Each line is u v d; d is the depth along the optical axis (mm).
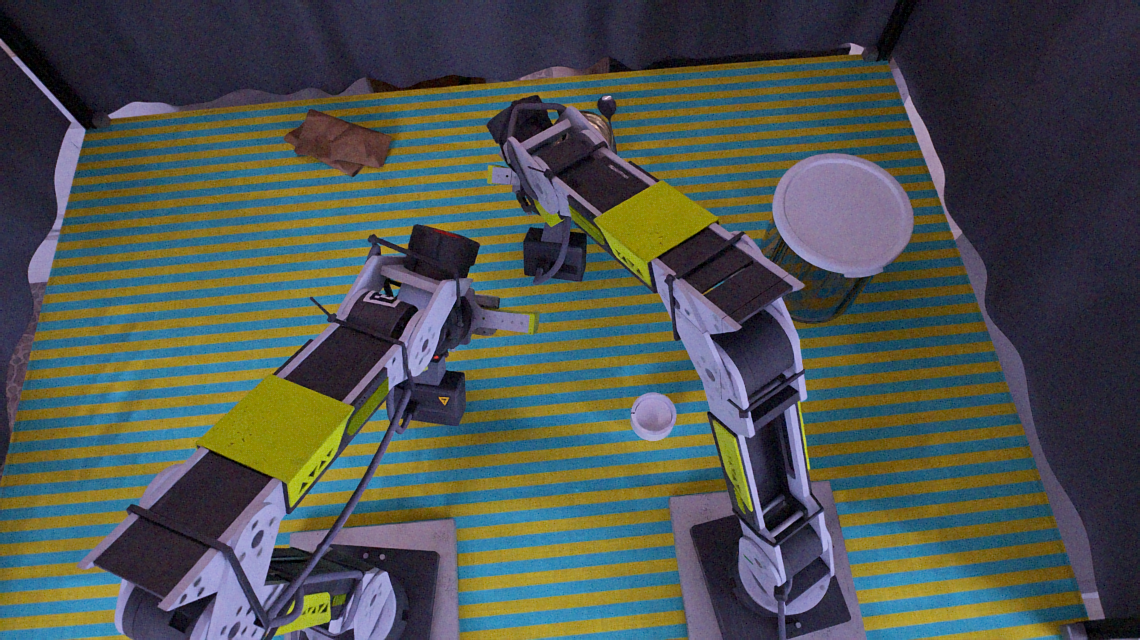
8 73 1006
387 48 1079
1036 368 905
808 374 935
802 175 866
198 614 414
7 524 868
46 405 934
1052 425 865
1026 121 851
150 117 1137
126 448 907
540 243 779
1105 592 802
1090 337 799
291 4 989
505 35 1070
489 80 1332
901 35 1128
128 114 1299
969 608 811
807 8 1103
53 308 994
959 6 976
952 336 954
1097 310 792
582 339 961
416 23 1052
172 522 404
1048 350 881
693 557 825
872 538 847
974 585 822
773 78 1148
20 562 849
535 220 1042
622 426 910
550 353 954
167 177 1086
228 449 452
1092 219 762
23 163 1013
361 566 684
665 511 864
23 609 826
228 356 959
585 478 883
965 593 818
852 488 872
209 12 1013
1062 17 776
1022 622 804
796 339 526
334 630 625
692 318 510
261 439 462
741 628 778
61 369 955
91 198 1073
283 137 1114
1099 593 812
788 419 600
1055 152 828
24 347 1902
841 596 790
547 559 843
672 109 1124
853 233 830
